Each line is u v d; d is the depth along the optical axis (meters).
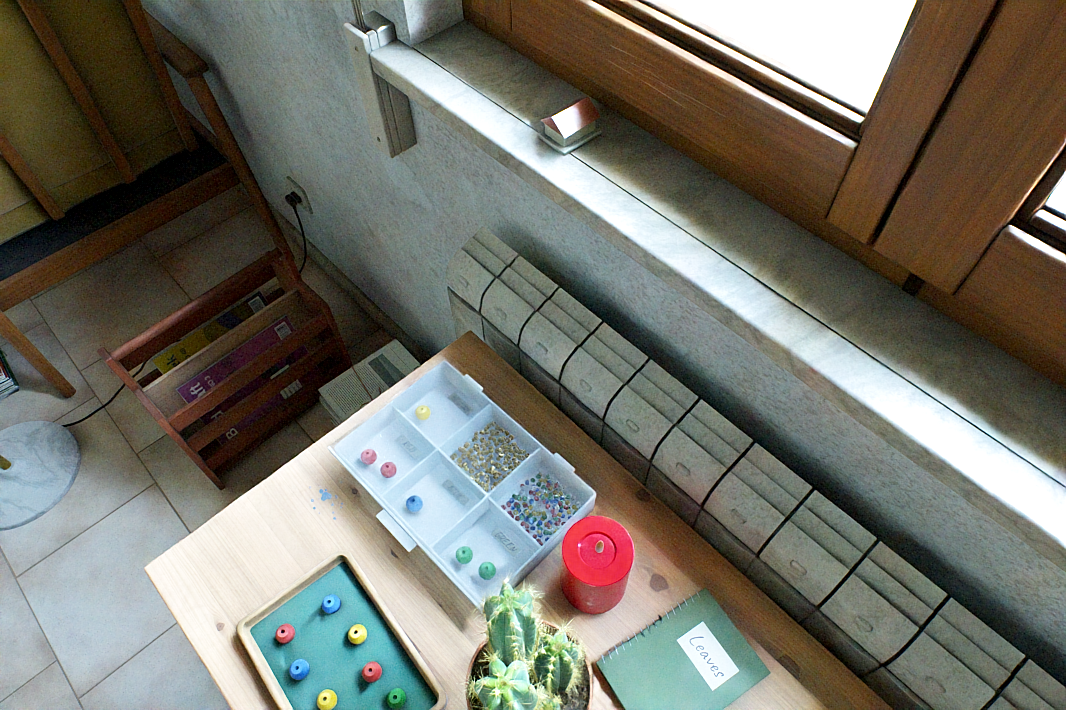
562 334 0.924
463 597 0.802
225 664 0.767
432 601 0.800
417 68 0.929
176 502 1.650
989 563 0.707
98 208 1.766
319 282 2.017
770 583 0.818
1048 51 0.482
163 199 1.772
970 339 0.670
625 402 0.874
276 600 0.786
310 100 1.357
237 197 2.221
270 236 2.122
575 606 0.788
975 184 0.573
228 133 1.767
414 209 1.287
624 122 0.858
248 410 1.570
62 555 1.584
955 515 0.703
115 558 1.578
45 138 1.543
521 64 0.929
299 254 2.079
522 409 0.938
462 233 1.191
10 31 1.330
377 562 0.826
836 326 0.681
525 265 0.979
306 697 0.740
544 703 0.618
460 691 0.747
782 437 0.846
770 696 0.738
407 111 1.064
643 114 0.833
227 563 0.829
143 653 1.464
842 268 0.722
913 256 0.655
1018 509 0.575
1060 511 0.573
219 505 1.643
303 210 1.860
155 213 1.769
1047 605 0.681
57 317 1.965
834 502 0.844
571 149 0.826
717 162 0.790
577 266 0.971
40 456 1.695
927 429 0.617
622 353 0.898
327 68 1.209
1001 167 0.550
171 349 1.587
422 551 0.833
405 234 1.397
